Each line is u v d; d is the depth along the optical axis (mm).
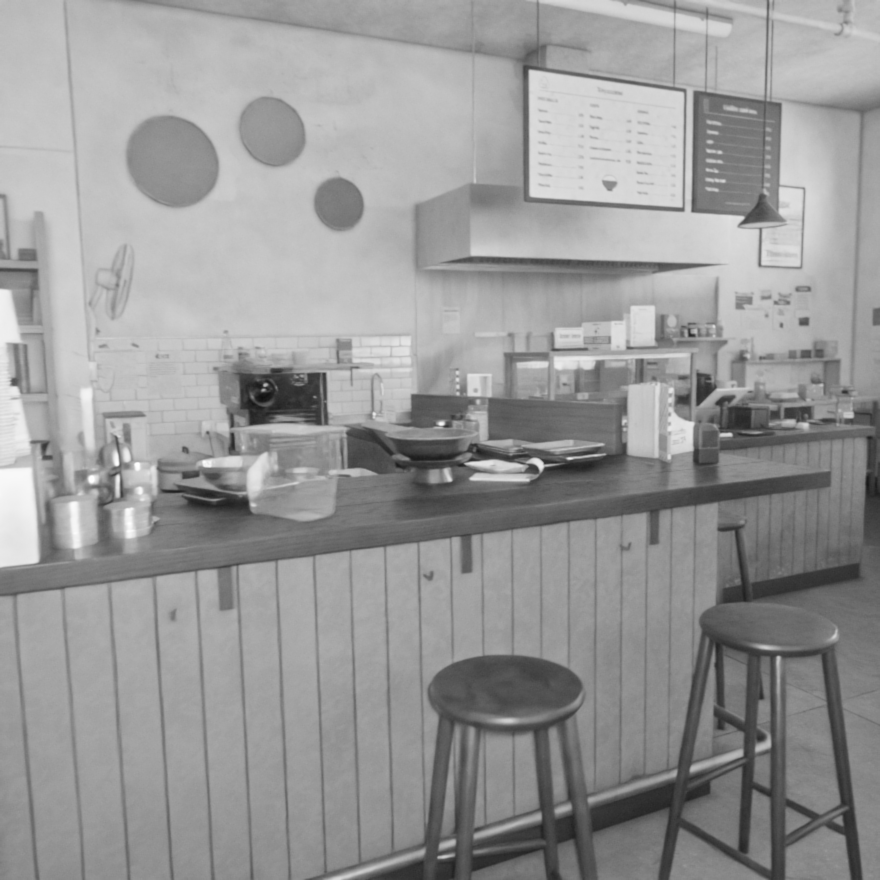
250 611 1883
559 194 4207
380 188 5696
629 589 2358
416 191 5813
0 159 3970
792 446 4508
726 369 7232
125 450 4385
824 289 7657
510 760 2237
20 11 3946
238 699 1892
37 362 4126
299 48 5364
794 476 2292
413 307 5891
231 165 5251
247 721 1906
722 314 7149
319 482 2315
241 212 5308
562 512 1965
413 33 5513
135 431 4684
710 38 5709
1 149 3968
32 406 4135
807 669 3540
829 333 7743
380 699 2049
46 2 3988
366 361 5771
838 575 4783
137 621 1777
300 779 1977
